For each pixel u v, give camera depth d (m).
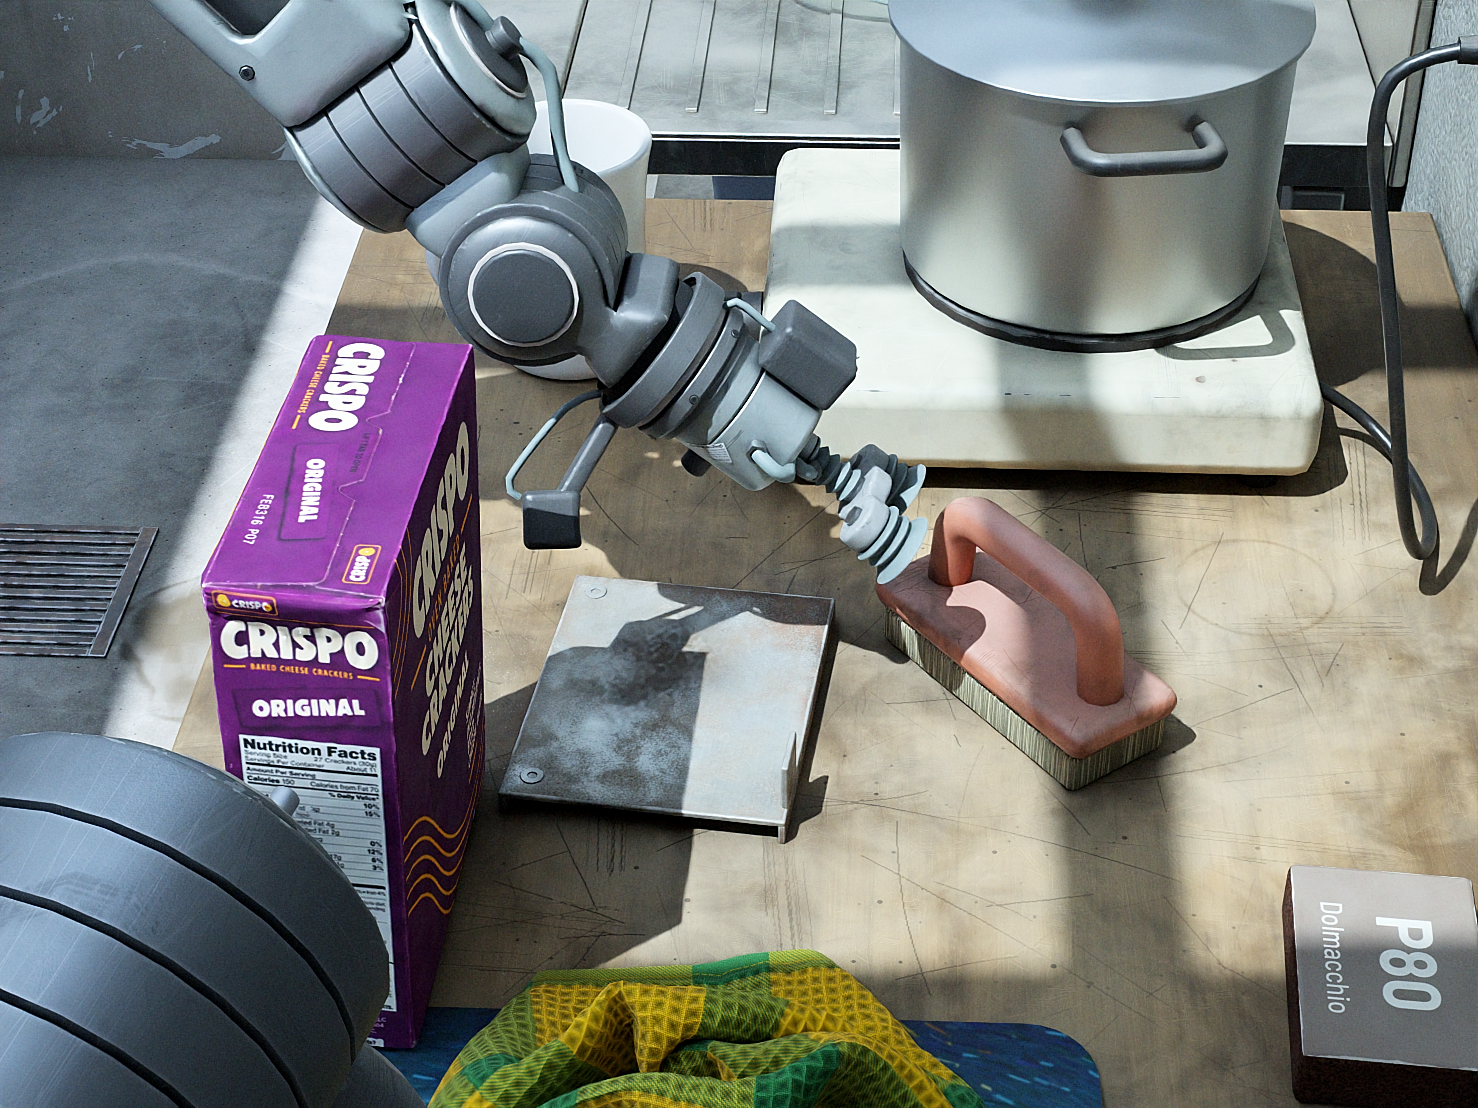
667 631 1.111
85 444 2.825
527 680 1.104
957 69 1.132
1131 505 1.202
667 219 1.434
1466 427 1.252
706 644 1.103
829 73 1.585
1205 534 1.183
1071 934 0.974
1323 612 1.134
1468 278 1.345
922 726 1.075
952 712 1.082
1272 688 1.092
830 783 1.046
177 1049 0.318
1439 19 1.434
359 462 0.865
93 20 3.260
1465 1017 0.902
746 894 0.995
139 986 0.319
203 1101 0.319
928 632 1.081
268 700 0.835
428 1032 0.936
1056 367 1.188
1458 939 0.933
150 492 2.748
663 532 1.191
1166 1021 0.937
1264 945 0.968
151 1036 0.317
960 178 1.170
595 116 1.290
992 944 0.971
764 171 1.532
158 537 2.681
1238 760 1.054
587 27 1.650
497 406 1.280
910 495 1.055
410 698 0.854
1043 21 1.148
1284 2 1.177
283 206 3.263
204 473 2.776
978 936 0.974
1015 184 1.151
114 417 2.869
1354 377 1.290
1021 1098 0.906
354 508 0.844
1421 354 1.307
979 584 1.098
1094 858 1.008
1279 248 1.278
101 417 2.869
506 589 1.157
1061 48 1.132
